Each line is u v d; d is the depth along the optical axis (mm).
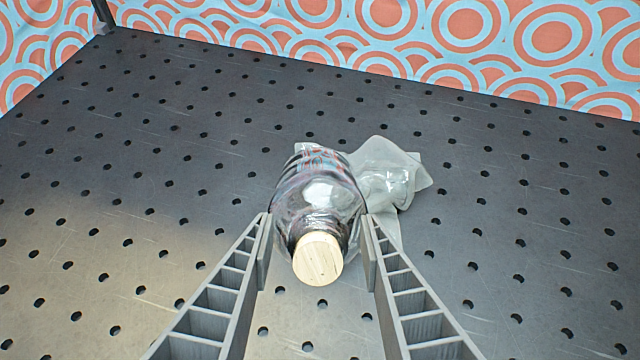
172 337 96
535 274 515
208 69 782
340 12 698
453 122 681
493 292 502
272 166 632
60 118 709
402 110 702
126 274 528
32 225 577
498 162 627
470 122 680
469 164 626
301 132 675
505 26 629
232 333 96
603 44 604
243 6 750
